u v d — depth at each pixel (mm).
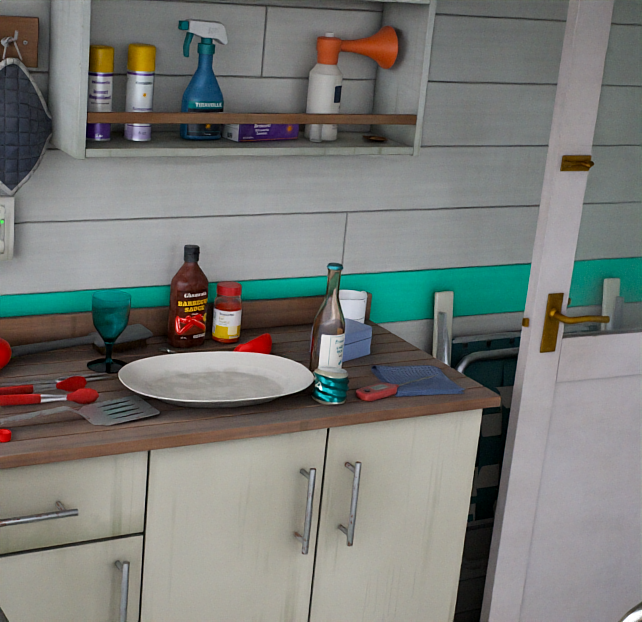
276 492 2362
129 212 2580
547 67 2971
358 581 2521
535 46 2937
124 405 2273
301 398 2402
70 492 2158
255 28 2592
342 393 2381
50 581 2190
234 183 2673
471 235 3010
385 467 2469
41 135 2393
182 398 2335
